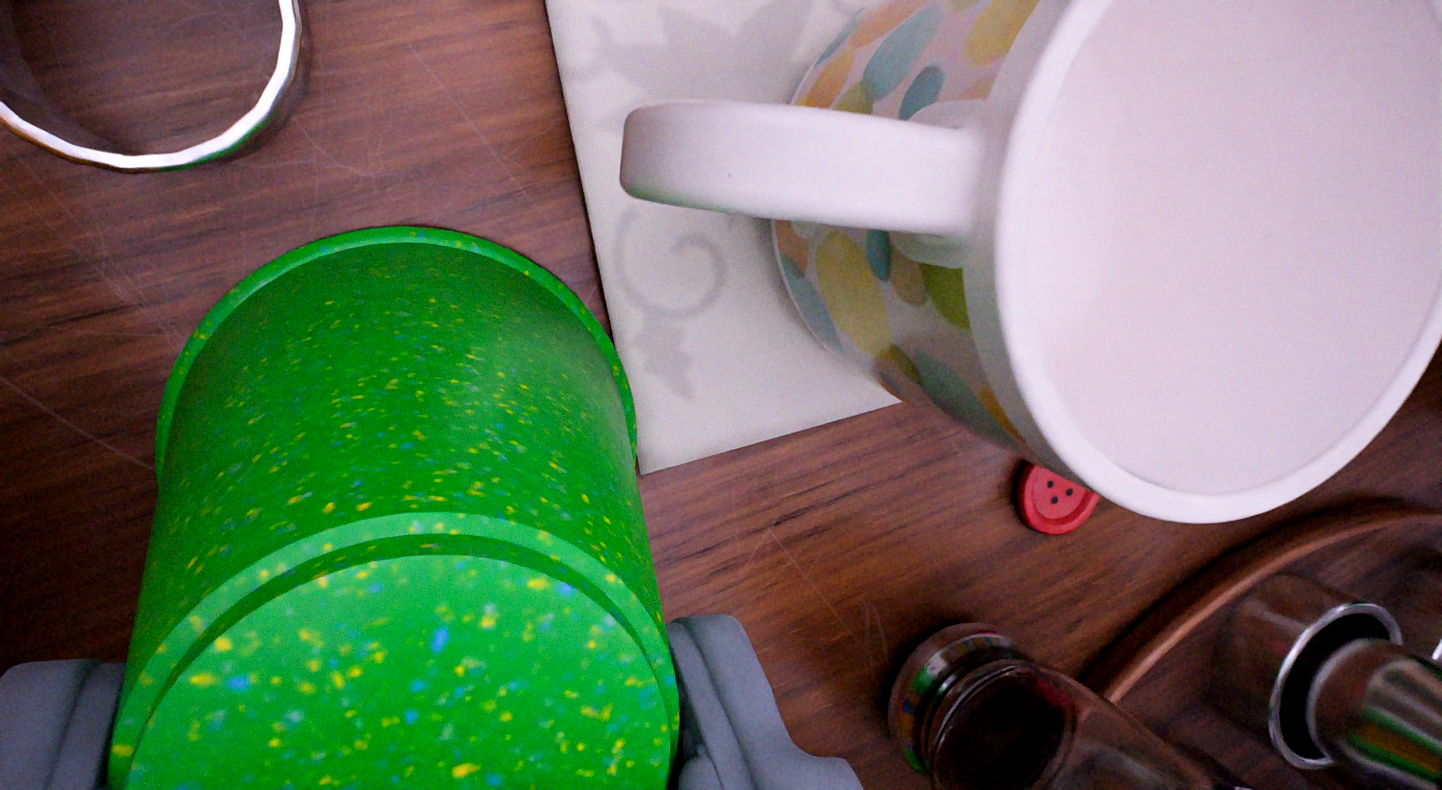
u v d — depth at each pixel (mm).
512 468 98
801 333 204
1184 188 191
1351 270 158
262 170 164
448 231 173
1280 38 156
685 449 200
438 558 81
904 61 142
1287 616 247
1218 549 268
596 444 123
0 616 164
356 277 150
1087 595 254
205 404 128
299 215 168
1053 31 111
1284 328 165
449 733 85
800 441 213
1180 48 174
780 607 220
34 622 166
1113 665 253
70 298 158
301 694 80
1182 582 266
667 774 94
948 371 137
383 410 104
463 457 96
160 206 160
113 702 86
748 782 92
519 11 174
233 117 161
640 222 187
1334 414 148
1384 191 153
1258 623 250
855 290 154
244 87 161
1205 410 164
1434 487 297
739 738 97
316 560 82
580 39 176
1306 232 166
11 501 161
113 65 154
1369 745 225
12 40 146
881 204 115
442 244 172
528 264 178
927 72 134
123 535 168
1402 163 149
